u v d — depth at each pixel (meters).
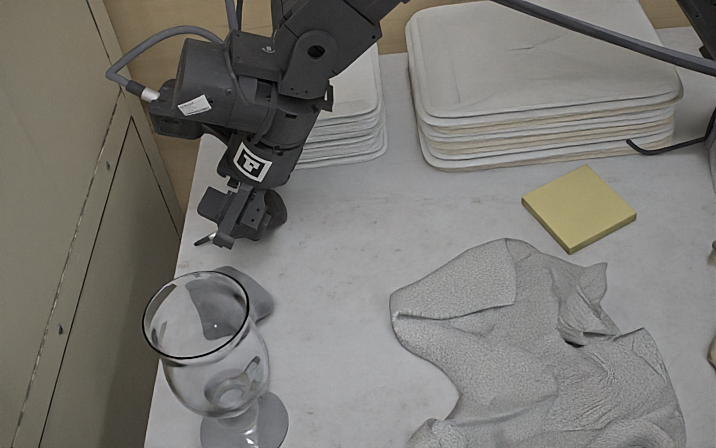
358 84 0.856
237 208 0.706
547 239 0.764
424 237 0.783
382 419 0.654
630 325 0.687
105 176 0.840
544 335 0.659
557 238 0.754
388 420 0.653
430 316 0.694
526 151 0.819
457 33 0.876
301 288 0.757
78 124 0.786
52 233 0.710
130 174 0.918
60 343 0.702
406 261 0.765
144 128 0.974
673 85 0.781
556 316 0.664
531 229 0.775
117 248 0.860
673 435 0.603
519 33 0.865
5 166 0.637
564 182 0.792
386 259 0.770
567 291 0.693
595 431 0.603
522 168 0.833
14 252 0.640
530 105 0.781
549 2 0.901
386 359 0.693
